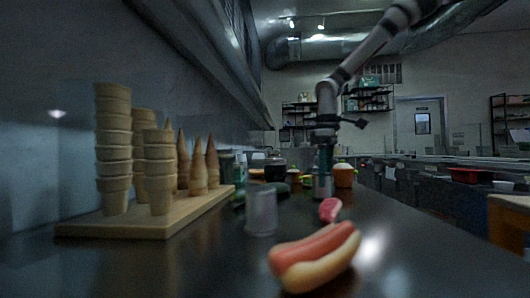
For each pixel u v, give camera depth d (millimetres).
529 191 919
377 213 338
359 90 3593
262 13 2815
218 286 166
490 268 180
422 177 1479
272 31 3247
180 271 188
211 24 606
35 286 172
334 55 3222
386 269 182
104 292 162
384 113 3562
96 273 189
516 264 185
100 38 440
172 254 220
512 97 3162
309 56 3245
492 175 1084
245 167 1363
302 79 3705
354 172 555
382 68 3563
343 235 198
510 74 3381
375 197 447
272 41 3331
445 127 3458
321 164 410
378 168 2297
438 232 257
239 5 1917
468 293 150
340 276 174
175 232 277
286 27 3151
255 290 160
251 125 2371
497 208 324
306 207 385
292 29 3208
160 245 243
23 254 230
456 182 1224
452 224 1333
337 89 407
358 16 2936
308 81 3695
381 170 2294
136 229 263
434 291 153
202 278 177
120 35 494
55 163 347
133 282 174
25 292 165
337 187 575
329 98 413
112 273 188
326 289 159
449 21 2524
